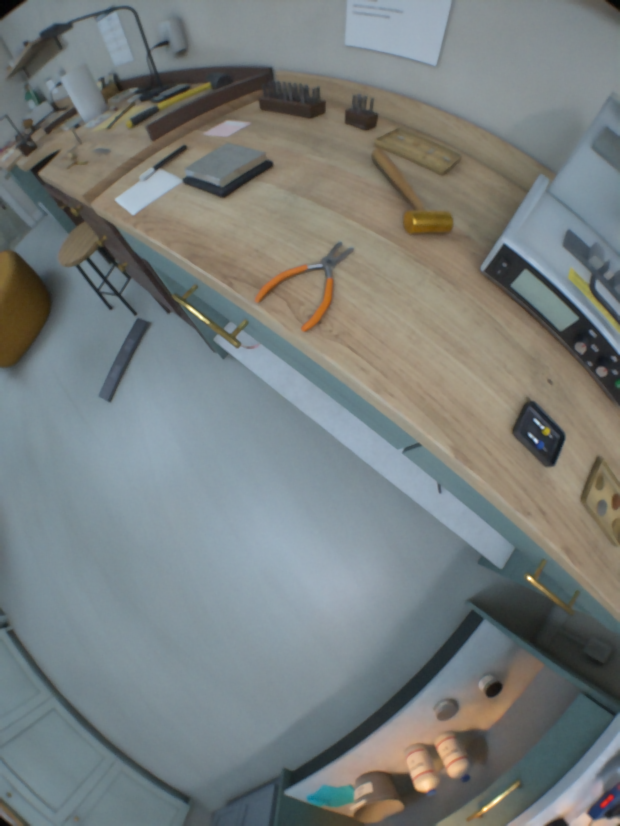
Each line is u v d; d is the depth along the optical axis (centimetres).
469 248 32.7
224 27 29.0
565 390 28.3
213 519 111.0
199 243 32.9
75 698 83.7
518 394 28.1
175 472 115.1
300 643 99.3
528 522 25.1
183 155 39.2
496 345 29.4
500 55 17.1
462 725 71.5
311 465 115.6
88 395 123.2
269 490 113.6
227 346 107.6
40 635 92.5
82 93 38.5
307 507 112.1
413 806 51.5
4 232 170.5
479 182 36.8
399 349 29.2
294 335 29.9
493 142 33.2
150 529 109.6
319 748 84.4
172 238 33.4
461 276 31.5
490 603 100.8
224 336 40.5
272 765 80.7
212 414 120.4
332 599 103.8
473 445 27.0
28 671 75.8
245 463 115.9
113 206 36.5
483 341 29.5
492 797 21.4
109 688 88.6
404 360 28.9
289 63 37.3
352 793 61.4
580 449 26.6
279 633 100.4
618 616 22.1
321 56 33.0
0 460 115.3
